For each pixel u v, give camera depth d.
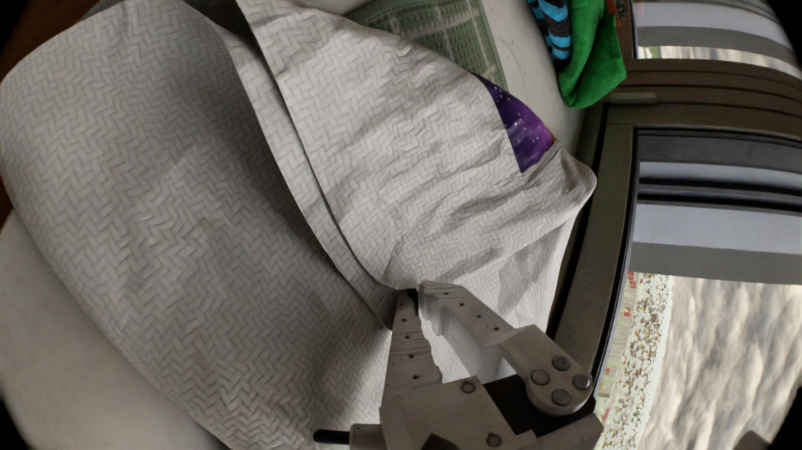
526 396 0.110
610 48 0.345
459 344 0.151
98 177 0.077
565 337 0.318
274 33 0.089
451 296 0.160
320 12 0.102
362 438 0.107
